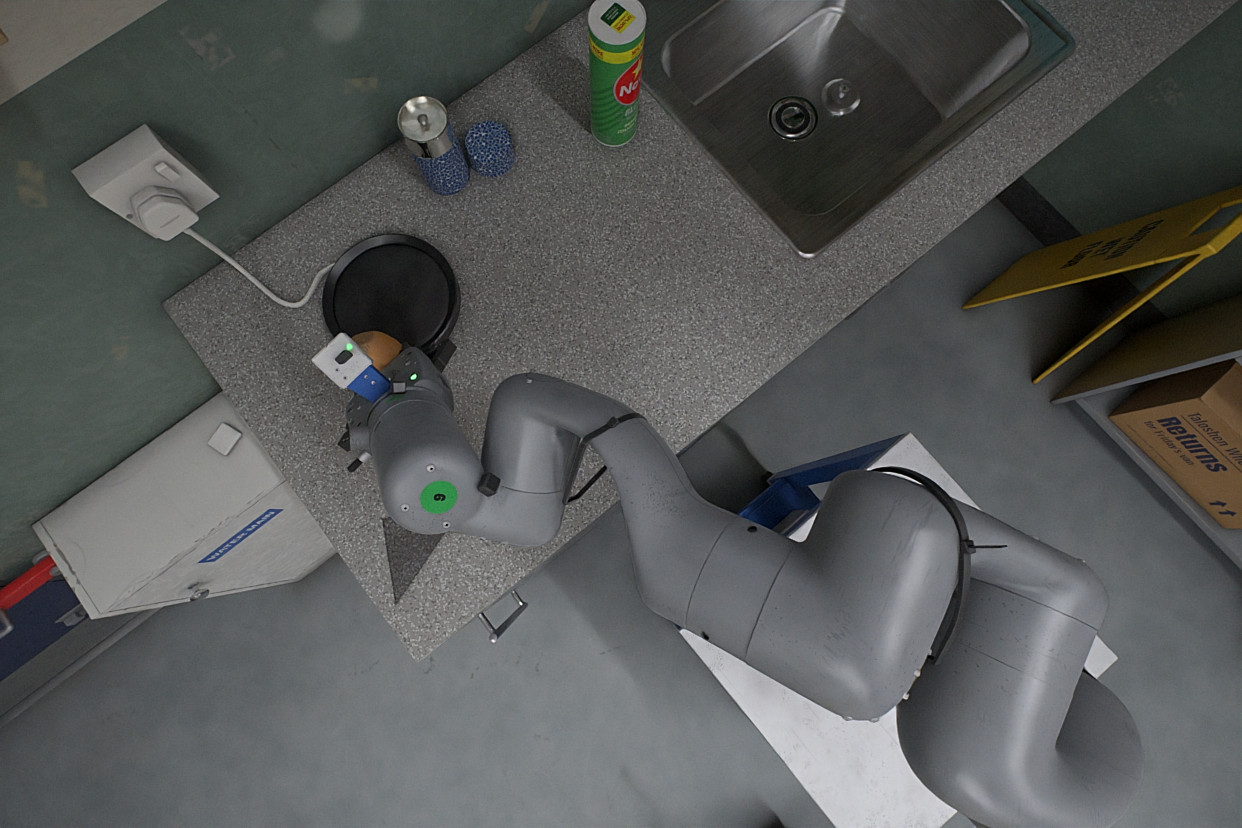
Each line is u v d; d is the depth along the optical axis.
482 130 0.781
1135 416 1.503
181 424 1.007
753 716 0.828
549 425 0.417
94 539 0.976
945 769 0.342
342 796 1.518
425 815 1.510
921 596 0.306
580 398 0.409
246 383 0.762
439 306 0.761
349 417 0.555
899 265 0.786
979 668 0.344
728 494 1.643
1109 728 0.369
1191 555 1.613
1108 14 0.847
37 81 0.507
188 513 0.983
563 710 1.551
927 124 1.008
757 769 1.526
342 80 0.691
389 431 0.435
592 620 1.588
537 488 0.433
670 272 0.785
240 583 1.292
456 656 1.574
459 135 0.819
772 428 1.673
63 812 1.515
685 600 0.354
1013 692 0.334
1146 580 1.602
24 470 0.870
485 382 0.761
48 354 0.734
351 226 0.797
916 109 1.013
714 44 0.921
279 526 1.166
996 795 0.330
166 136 0.612
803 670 0.319
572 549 1.619
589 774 1.525
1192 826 1.504
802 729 0.825
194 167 0.653
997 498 1.639
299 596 1.600
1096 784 0.340
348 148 0.776
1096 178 1.526
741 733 1.541
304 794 1.519
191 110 0.607
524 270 0.786
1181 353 1.363
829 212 0.797
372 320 0.758
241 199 0.732
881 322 1.724
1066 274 1.435
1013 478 1.648
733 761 1.529
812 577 0.329
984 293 1.696
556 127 0.821
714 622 0.346
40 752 1.538
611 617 1.590
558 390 0.417
